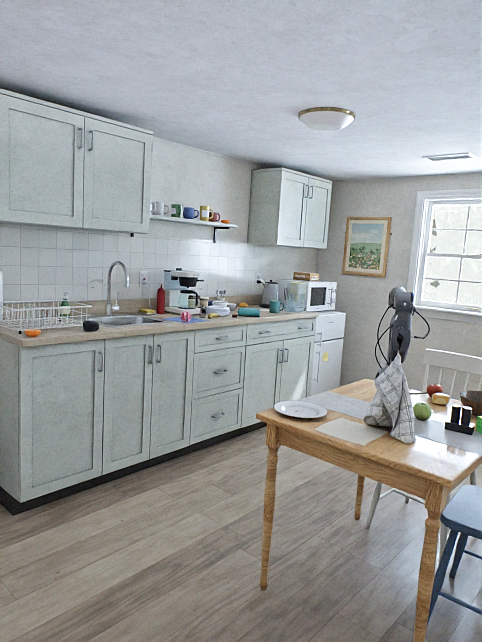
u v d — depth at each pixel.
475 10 1.463
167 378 2.962
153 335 2.829
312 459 3.319
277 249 4.562
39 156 2.488
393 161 3.734
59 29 1.766
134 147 2.895
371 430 1.783
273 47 1.810
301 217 4.221
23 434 2.325
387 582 2.094
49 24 1.730
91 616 1.803
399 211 4.451
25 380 2.297
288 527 2.471
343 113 2.512
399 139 3.054
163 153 3.454
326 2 1.469
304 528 2.471
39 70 2.204
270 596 1.965
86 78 2.274
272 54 1.874
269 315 3.680
